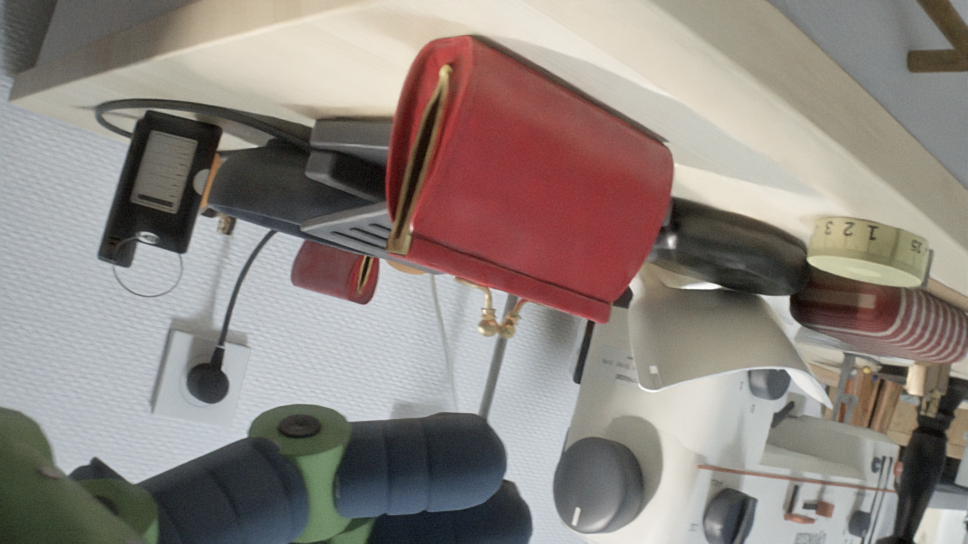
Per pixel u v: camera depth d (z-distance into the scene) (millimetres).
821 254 342
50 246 729
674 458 585
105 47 460
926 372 579
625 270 296
